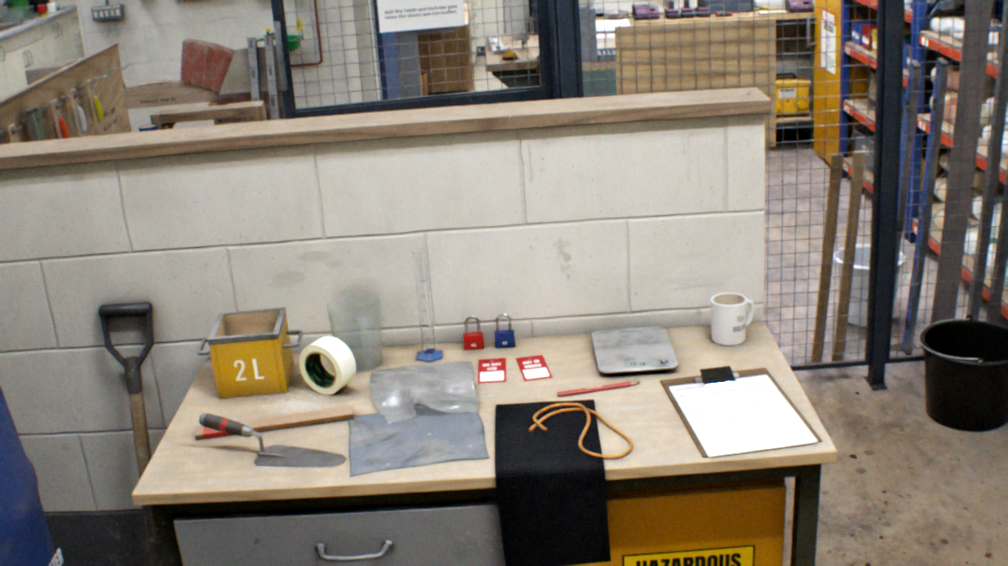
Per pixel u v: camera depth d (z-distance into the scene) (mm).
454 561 2103
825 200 6269
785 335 4592
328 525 2076
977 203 4789
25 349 2621
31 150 2472
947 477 3461
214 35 6912
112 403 2669
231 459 2147
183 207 2501
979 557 3046
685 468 2022
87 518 2782
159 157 2462
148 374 2642
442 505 2073
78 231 2520
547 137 2449
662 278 2561
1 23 10454
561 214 2509
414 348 2590
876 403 3972
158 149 2435
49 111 3960
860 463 3595
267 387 2404
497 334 2545
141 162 2465
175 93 5701
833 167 3843
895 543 3157
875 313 4002
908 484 3447
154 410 2675
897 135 3791
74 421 2686
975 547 3093
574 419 2203
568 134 2447
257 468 2108
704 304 2583
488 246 2534
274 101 5556
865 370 4229
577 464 2036
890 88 3720
